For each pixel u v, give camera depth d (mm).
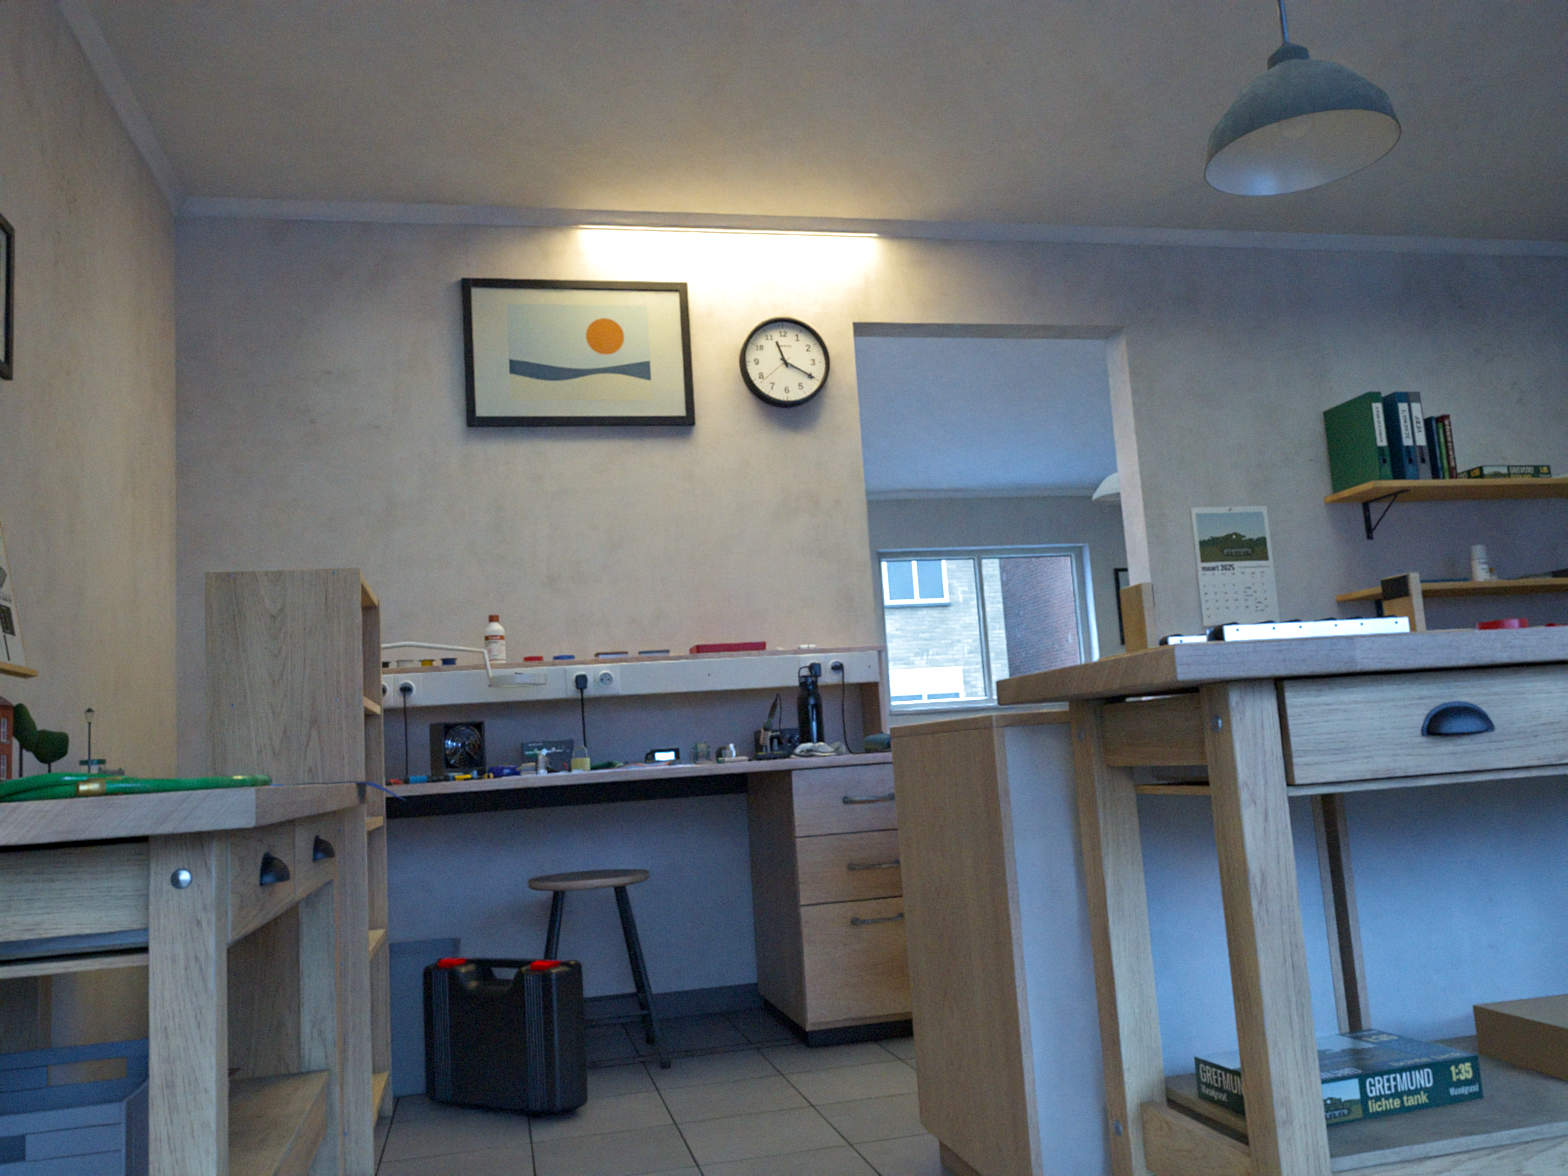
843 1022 3308
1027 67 3411
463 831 3781
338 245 3946
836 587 4145
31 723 2096
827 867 3338
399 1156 2589
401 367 3935
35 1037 2180
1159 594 4399
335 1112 2266
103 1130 1390
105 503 3035
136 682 3247
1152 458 4469
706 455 4111
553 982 2797
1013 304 4434
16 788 1442
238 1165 1717
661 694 3969
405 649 3818
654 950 3854
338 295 3924
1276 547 4528
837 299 4290
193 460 3762
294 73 3207
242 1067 2429
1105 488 6881
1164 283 4581
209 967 1318
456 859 3765
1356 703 1534
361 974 2499
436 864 3751
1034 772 1957
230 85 3242
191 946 1317
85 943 1361
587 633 3945
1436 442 4446
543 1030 2797
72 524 2786
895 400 6568
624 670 3727
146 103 3300
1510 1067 1780
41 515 2592
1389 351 4753
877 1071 3019
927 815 2260
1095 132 3803
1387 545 4631
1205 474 4506
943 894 2194
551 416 3992
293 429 3837
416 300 3975
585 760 3401
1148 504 4439
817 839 3343
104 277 3094
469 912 3752
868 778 3396
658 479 4065
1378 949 2044
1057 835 1951
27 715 2095
